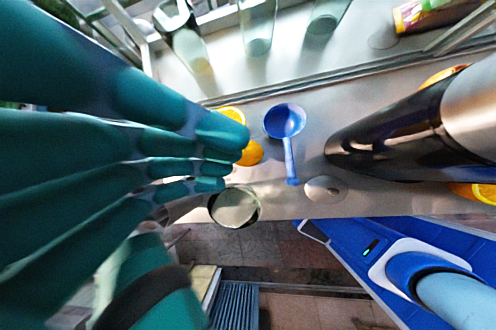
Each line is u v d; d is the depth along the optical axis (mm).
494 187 131
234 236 1063
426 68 177
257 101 221
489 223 762
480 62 65
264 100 219
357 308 877
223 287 1022
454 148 73
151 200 60
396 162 109
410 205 174
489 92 57
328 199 187
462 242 367
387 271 337
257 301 865
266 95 213
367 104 189
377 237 398
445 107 70
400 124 92
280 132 207
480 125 61
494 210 158
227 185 226
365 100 190
